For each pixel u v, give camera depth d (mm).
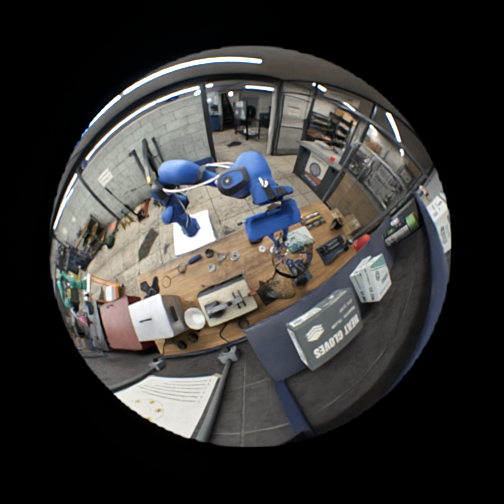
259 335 215
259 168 303
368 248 299
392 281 219
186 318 603
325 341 156
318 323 173
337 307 182
